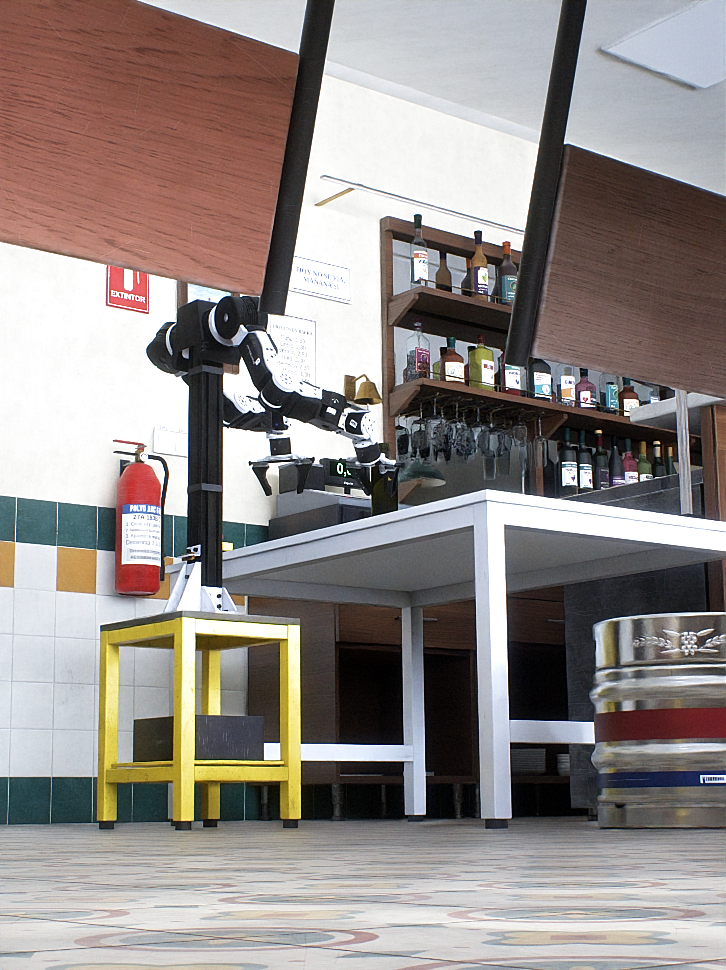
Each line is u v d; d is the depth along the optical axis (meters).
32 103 0.955
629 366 1.276
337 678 5.402
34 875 1.301
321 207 6.361
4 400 5.386
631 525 3.758
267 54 1.046
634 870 1.270
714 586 4.186
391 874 1.253
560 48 1.198
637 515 3.761
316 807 5.907
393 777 5.484
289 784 3.687
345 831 3.251
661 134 7.143
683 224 1.293
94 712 5.413
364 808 6.040
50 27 0.955
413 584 4.832
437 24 6.110
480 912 0.807
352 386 6.303
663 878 1.134
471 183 6.894
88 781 5.359
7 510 5.329
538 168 1.202
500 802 3.394
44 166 0.964
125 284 5.738
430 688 5.927
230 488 5.892
